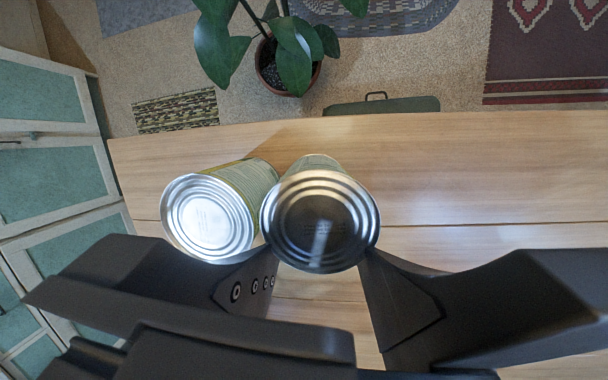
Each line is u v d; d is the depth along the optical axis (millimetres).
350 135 175
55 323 696
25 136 671
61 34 917
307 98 846
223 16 267
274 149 190
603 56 592
